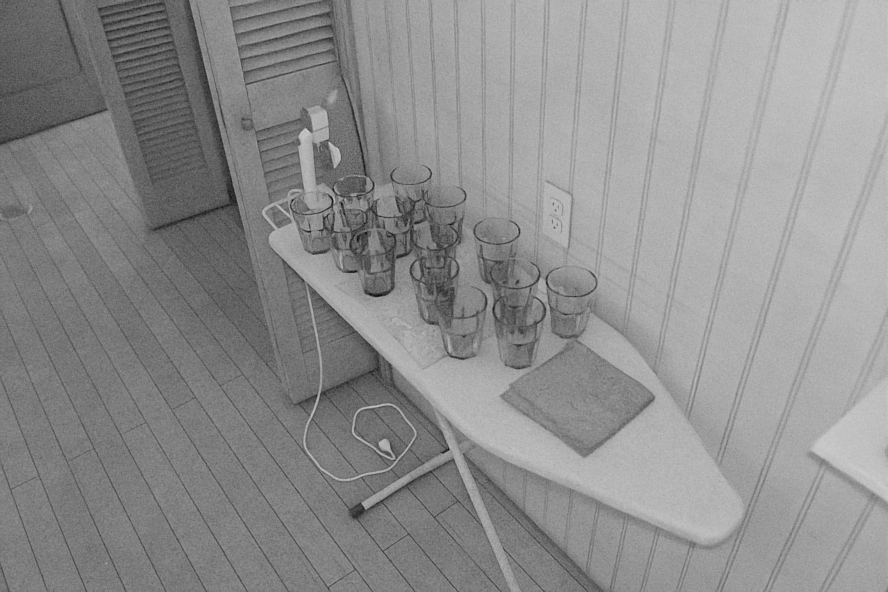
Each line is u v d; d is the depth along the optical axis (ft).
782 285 3.461
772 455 3.957
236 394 8.059
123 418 7.843
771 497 4.092
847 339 3.290
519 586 6.215
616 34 3.650
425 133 5.473
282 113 6.050
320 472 7.212
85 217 10.967
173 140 10.124
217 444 7.527
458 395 4.098
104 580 6.380
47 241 10.514
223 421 7.764
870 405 2.942
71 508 6.973
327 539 6.634
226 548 6.595
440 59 4.937
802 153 3.102
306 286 6.560
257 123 5.981
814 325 3.405
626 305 4.436
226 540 6.658
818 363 3.472
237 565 6.460
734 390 3.994
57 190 11.623
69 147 12.753
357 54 5.804
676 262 3.959
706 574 4.881
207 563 6.483
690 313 4.029
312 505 6.920
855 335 3.248
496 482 6.992
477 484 7.035
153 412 7.896
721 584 4.791
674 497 3.531
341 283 4.904
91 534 6.745
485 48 4.513
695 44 3.307
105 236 10.550
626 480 3.619
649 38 3.499
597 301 4.645
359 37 5.672
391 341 4.457
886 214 2.910
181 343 8.729
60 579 6.396
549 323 4.526
